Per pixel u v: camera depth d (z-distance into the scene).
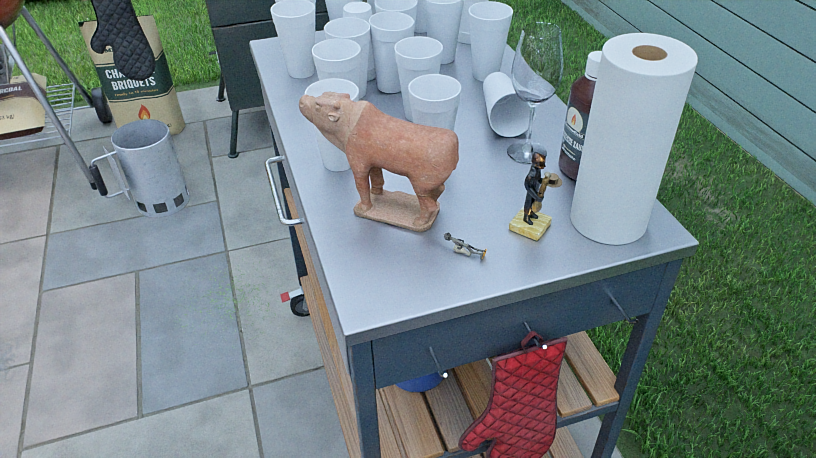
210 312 2.074
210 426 1.774
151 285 2.163
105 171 2.631
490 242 0.986
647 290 1.039
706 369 1.896
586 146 0.924
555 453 1.529
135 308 2.090
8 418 1.799
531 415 1.088
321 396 1.841
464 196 1.069
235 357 1.943
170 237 2.337
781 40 2.422
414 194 1.073
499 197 1.066
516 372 0.990
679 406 1.808
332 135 0.984
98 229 2.372
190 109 2.977
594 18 3.545
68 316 2.066
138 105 2.686
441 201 1.059
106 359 1.941
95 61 2.541
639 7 3.161
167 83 2.691
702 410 1.777
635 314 1.073
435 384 1.259
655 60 0.858
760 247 2.271
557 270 0.942
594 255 0.964
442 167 0.919
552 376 1.031
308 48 1.320
